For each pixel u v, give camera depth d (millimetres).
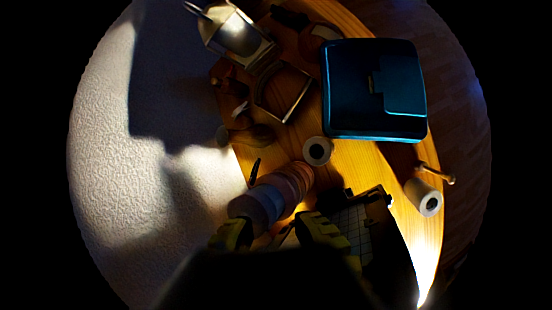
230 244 63
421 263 160
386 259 71
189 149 260
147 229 137
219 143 341
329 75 127
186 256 168
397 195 198
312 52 209
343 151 240
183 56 313
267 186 162
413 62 80
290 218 312
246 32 189
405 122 98
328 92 130
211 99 370
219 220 256
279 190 165
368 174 222
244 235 78
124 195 125
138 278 83
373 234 90
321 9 203
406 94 91
